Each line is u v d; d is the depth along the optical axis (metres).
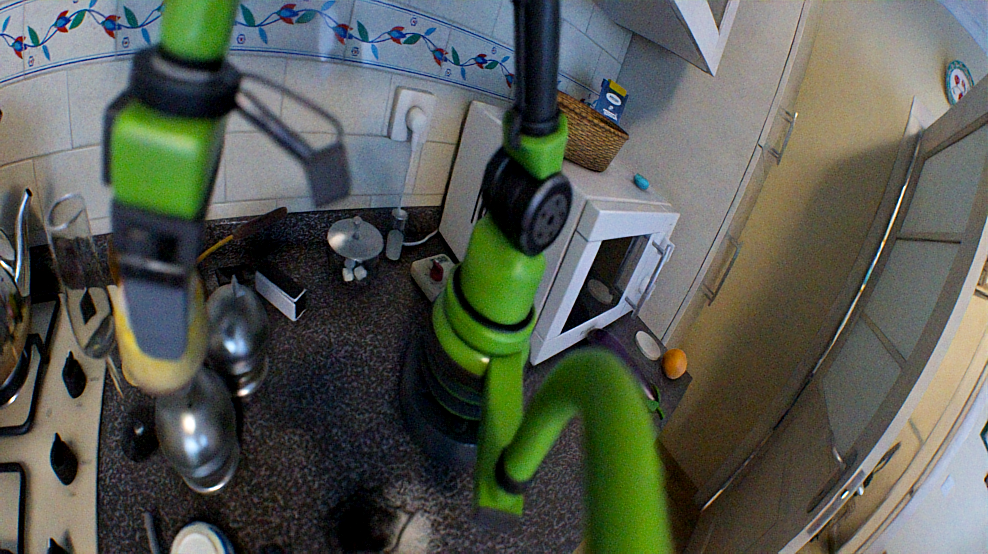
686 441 1.676
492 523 0.246
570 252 0.511
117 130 0.069
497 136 0.611
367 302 0.553
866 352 0.672
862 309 0.849
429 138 0.680
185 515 0.201
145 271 0.098
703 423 1.598
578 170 0.578
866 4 0.698
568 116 0.546
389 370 0.477
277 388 0.369
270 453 0.308
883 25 0.649
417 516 0.343
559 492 0.437
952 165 0.319
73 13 0.119
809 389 1.076
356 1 0.447
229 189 0.442
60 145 0.166
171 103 0.090
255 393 0.346
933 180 0.449
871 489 1.331
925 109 0.538
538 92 0.266
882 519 0.708
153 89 0.082
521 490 0.232
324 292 0.523
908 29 0.532
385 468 0.369
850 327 0.902
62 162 0.177
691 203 0.849
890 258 0.717
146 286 0.101
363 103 0.548
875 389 0.514
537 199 0.304
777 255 1.270
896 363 0.446
